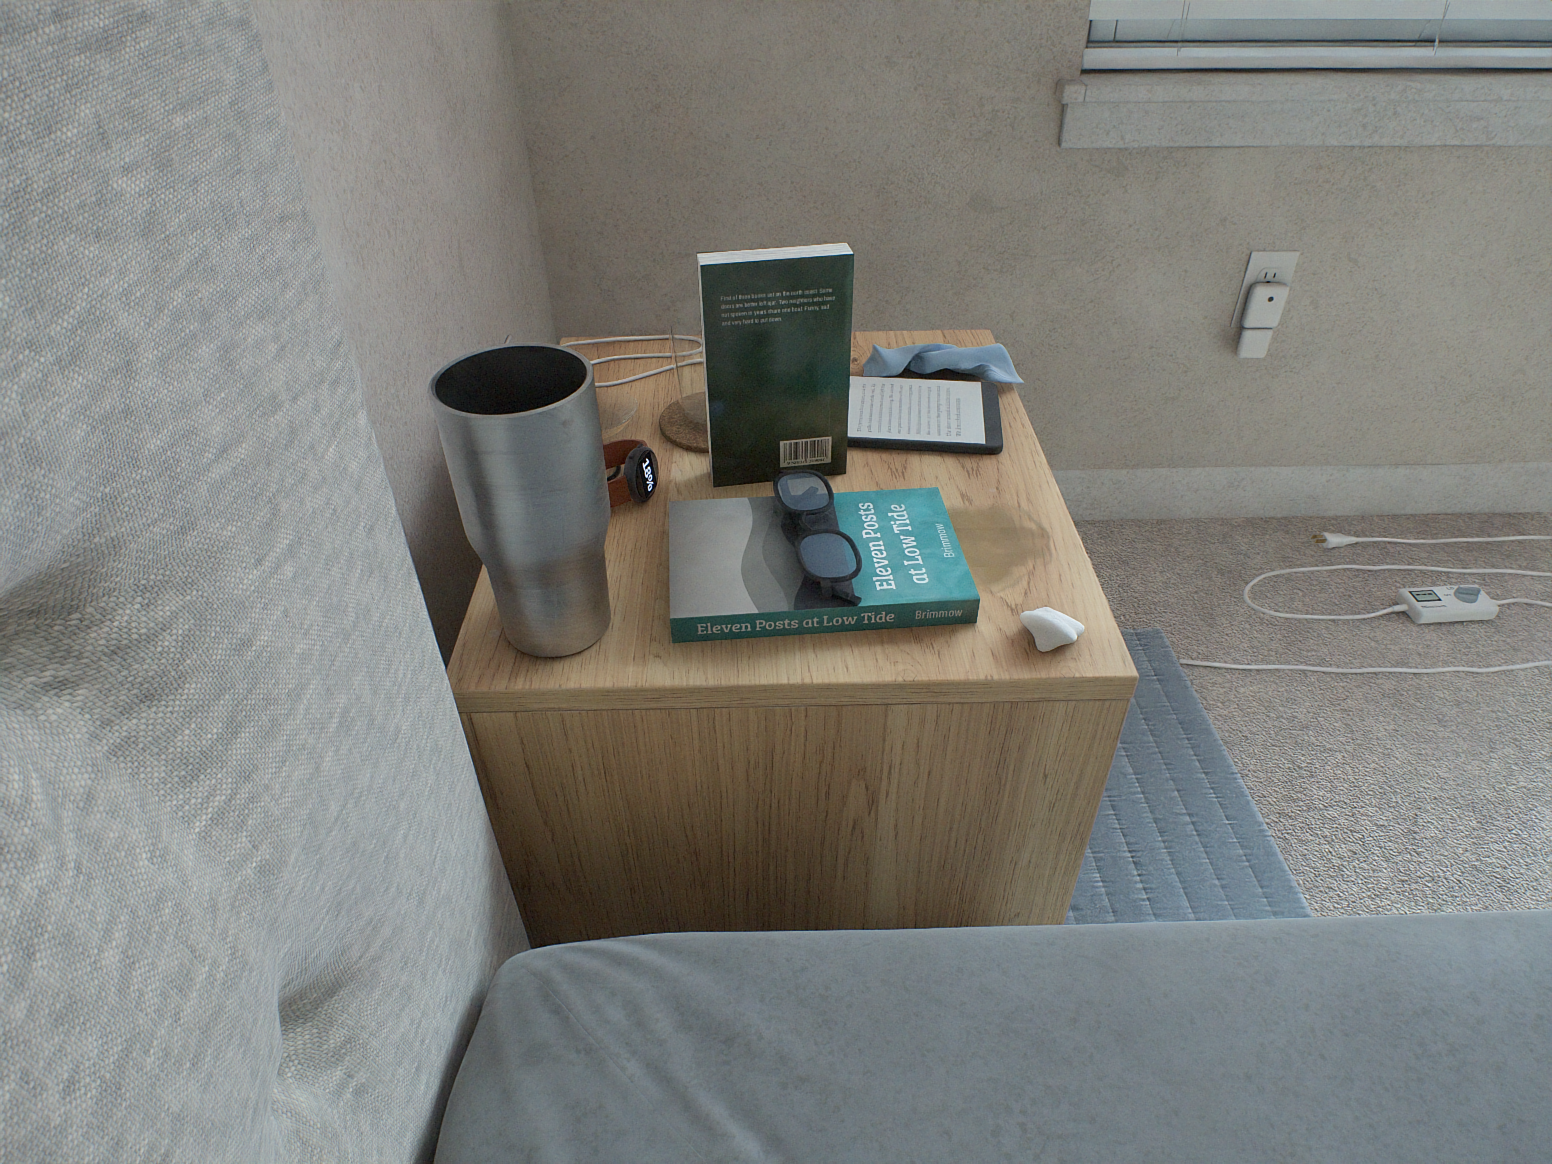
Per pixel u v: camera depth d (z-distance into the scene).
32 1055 0.235
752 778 0.665
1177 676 1.353
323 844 0.390
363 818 0.426
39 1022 0.239
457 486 0.556
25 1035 0.234
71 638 0.296
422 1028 0.501
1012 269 1.401
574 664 0.627
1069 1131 0.470
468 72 1.036
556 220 1.349
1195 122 1.270
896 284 1.413
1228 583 1.521
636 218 1.349
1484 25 1.299
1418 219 1.363
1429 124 1.273
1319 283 1.419
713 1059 0.499
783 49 1.222
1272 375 1.509
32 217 0.236
